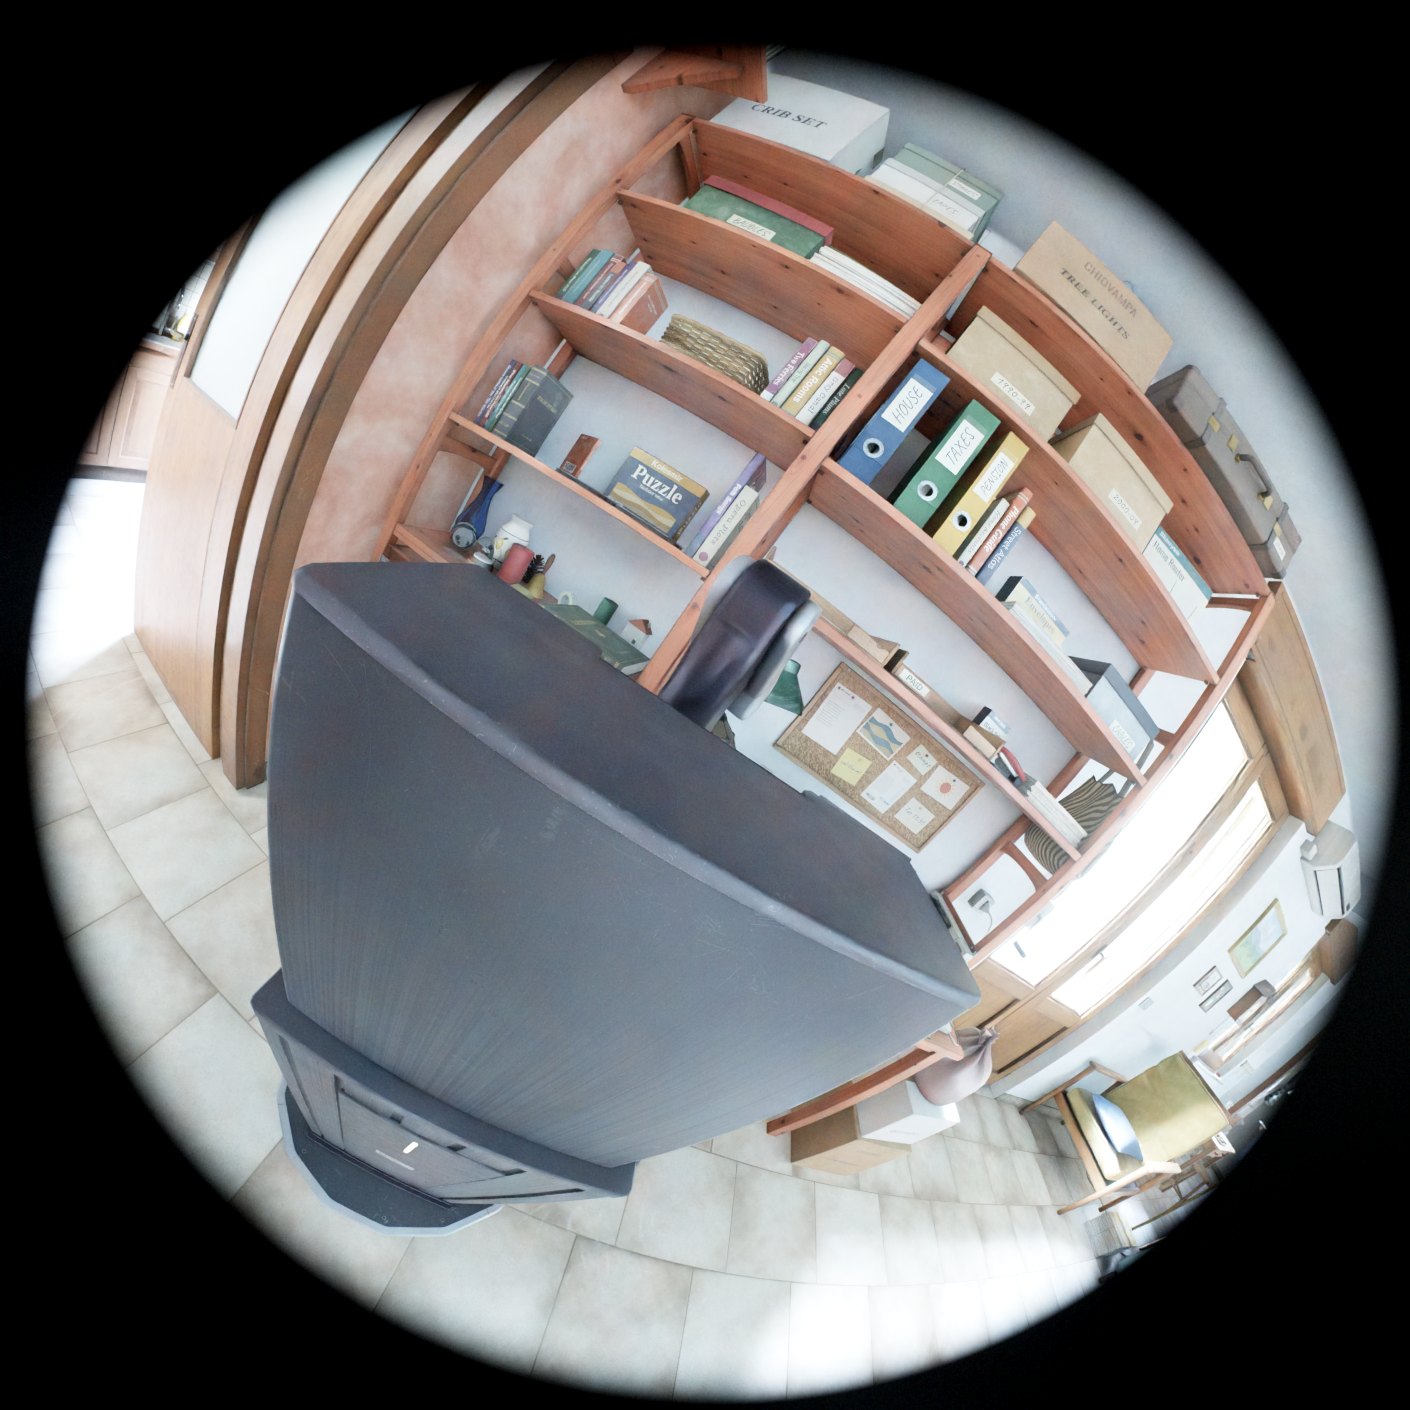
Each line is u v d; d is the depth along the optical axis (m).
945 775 1.134
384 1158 0.251
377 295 0.429
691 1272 0.531
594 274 0.647
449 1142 0.162
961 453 0.648
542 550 1.109
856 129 0.405
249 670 0.701
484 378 0.812
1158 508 0.606
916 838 1.203
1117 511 0.632
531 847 0.086
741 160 0.525
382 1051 0.144
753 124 0.436
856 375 0.675
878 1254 0.691
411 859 0.091
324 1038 0.145
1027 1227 0.868
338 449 0.610
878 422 0.657
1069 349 0.559
